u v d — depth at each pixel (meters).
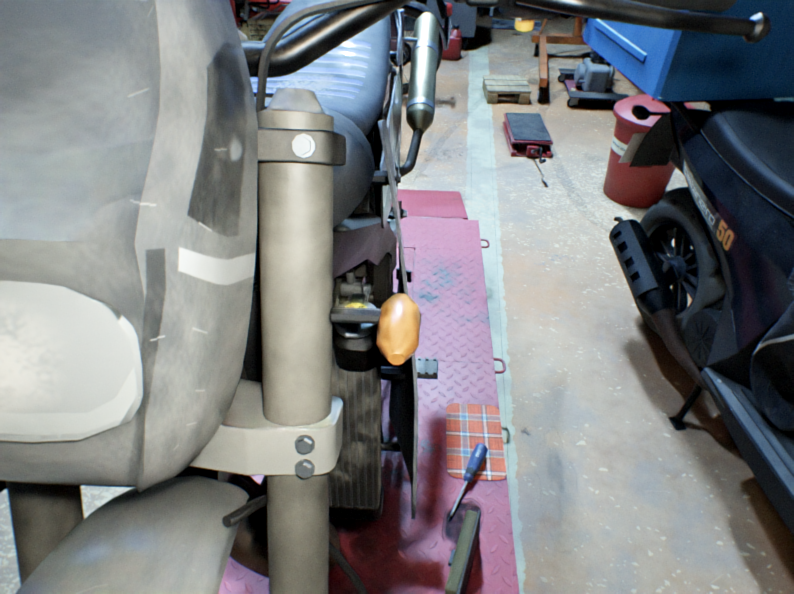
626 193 2.544
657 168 2.419
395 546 1.099
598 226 2.440
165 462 0.258
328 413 0.374
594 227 2.433
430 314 1.660
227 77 0.261
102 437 0.242
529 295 2.049
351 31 0.340
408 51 3.417
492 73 4.156
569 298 2.038
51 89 0.239
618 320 1.944
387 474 1.228
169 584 0.321
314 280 0.341
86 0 0.247
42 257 0.214
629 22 0.309
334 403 0.395
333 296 0.607
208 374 0.258
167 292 0.226
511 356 1.797
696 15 0.310
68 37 0.244
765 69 1.311
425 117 1.140
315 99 0.329
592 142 3.163
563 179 2.794
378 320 0.338
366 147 0.501
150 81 0.234
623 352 1.818
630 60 1.446
